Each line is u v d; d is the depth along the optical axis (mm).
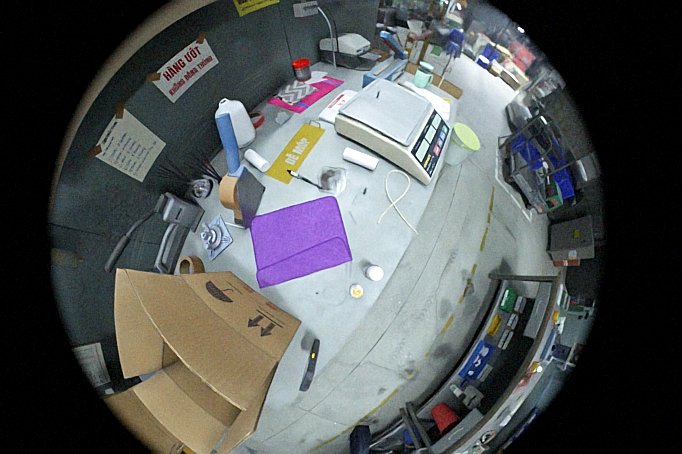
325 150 466
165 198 313
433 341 1091
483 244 1199
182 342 110
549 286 385
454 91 672
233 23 160
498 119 1485
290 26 295
